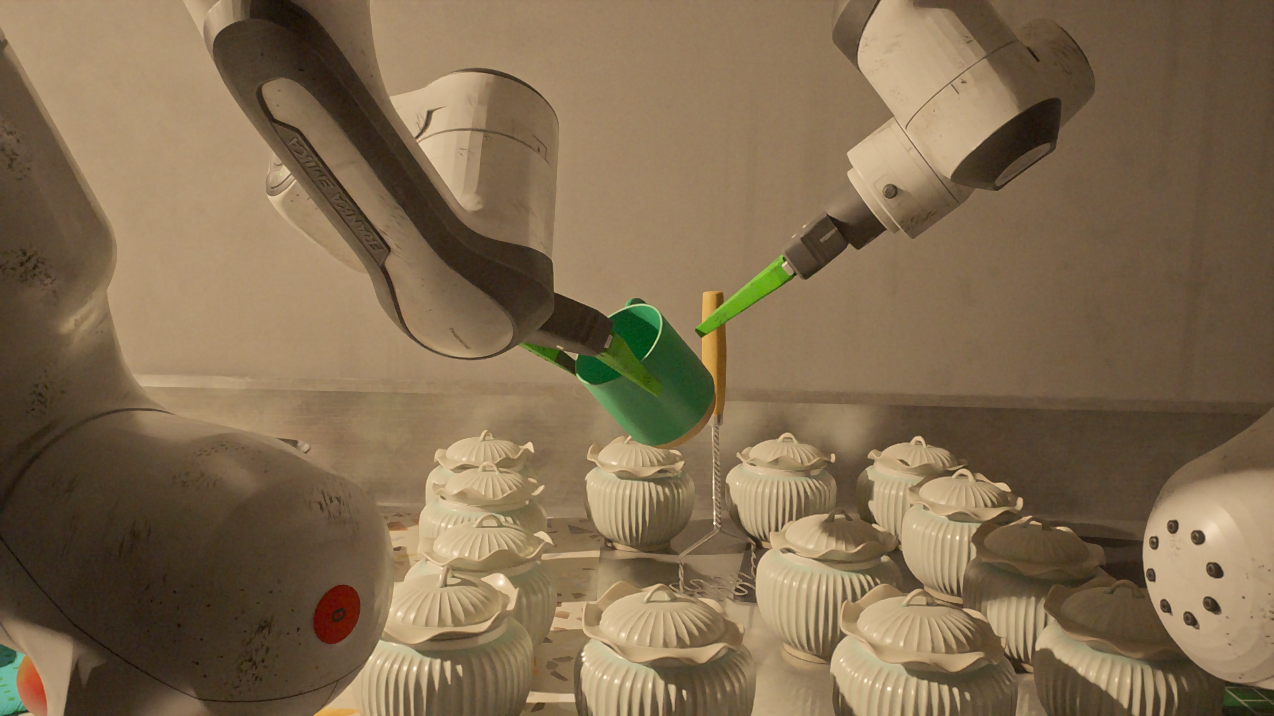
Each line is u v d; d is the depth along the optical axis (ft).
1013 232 4.897
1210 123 4.841
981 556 3.321
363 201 1.855
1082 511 4.984
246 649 1.209
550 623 3.193
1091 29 4.779
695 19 4.752
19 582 1.322
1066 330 4.962
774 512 4.272
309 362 4.941
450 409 4.884
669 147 4.827
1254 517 1.429
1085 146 4.848
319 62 1.660
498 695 2.596
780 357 4.963
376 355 4.940
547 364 4.955
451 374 4.956
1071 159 4.856
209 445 1.330
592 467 4.928
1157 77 4.810
